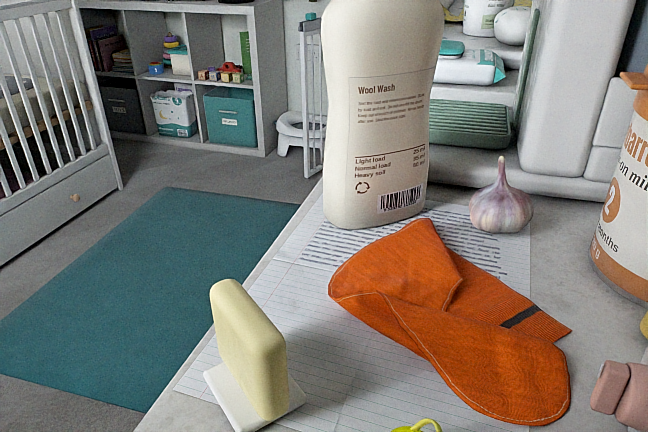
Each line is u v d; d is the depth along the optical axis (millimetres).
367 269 405
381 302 362
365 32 372
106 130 2222
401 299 373
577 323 355
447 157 535
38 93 1871
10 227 1835
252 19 2329
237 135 2701
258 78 2470
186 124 2801
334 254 432
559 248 436
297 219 485
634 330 348
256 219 2111
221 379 306
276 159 2669
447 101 638
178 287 1722
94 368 1412
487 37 933
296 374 318
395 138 428
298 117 2733
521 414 287
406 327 334
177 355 1450
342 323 357
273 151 2763
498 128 553
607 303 373
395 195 456
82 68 2092
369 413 292
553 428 282
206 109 2679
